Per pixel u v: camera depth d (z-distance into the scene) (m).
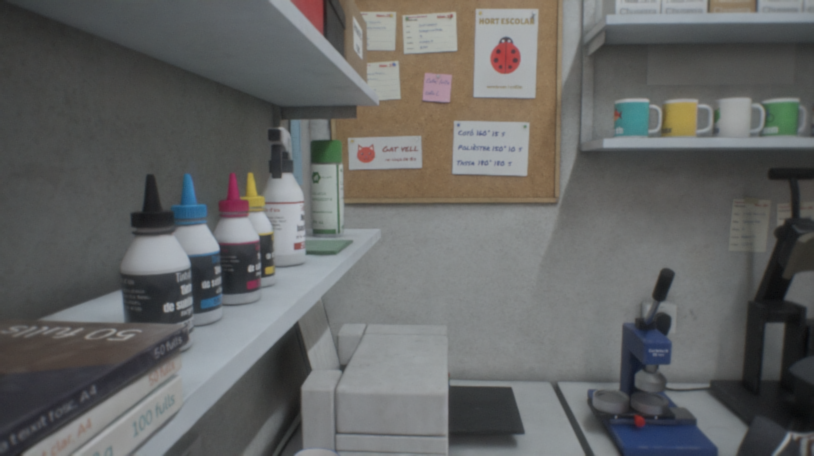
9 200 0.463
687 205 1.447
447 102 1.455
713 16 1.183
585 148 1.393
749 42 1.367
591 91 1.419
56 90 0.520
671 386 1.467
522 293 1.508
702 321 1.480
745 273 1.456
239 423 0.989
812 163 1.410
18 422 0.180
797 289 1.450
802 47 1.379
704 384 1.476
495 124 1.451
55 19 0.494
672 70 1.410
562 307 1.504
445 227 1.503
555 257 1.490
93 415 0.222
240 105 0.996
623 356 1.304
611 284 1.487
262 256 0.599
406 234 1.513
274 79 0.842
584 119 1.428
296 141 1.345
